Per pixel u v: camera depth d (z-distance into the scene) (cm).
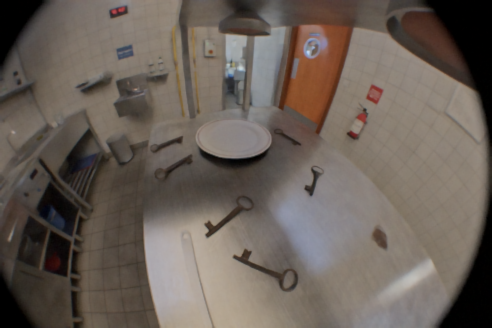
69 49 53.8
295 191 34.6
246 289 19.0
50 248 52.3
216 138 49.1
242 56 271.6
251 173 38.7
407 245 19.3
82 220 98.0
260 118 65.4
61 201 74.8
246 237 26.1
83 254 74.3
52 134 67.0
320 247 23.9
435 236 41.1
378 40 56.3
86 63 78.8
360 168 130.3
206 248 24.1
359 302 14.0
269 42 194.0
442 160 38.4
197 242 24.8
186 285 18.8
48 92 64.0
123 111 122.3
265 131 51.6
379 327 8.2
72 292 45.2
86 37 58.5
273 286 19.2
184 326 13.5
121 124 155.1
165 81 146.9
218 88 184.2
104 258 79.1
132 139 178.4
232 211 29.1
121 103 115.4
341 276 18.9
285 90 214.6
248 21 21.3
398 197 86.8
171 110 178.6
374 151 108.4
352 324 11.2
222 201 31.9
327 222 28.0
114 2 48.3
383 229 24.6
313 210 30.5
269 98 261.0
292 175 38.7
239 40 274.3
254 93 305.1
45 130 72.7
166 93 158.6
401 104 65.8
